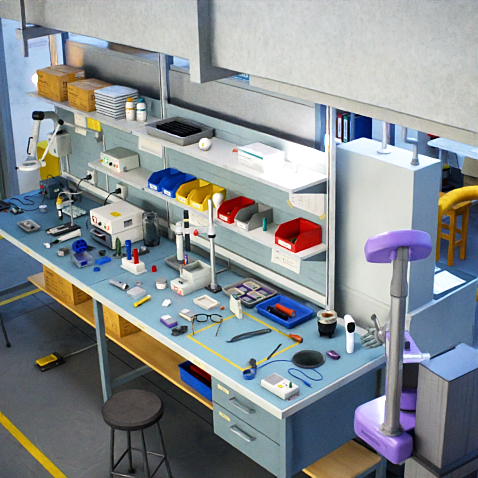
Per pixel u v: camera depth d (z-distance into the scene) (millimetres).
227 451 4688
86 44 5696
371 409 3224
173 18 1461
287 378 3847
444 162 8086
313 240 4208
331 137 3991
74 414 5028
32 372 5449
